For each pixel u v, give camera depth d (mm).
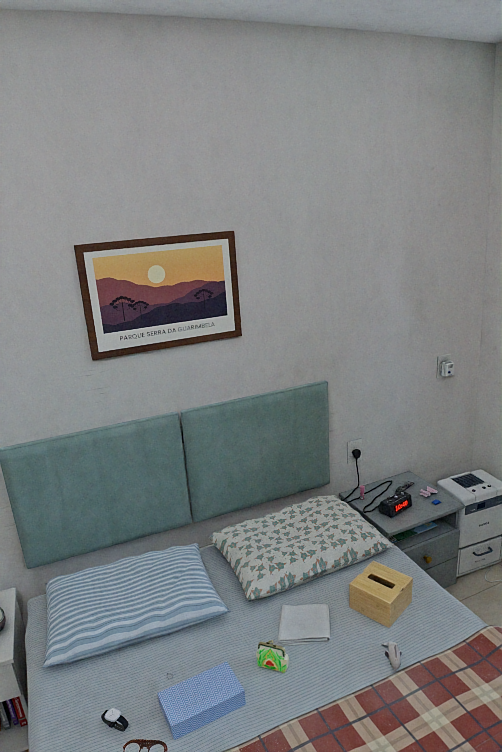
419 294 2459
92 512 2022
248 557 1903
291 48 1925
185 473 2164
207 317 2055
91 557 2145
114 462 2004
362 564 1972
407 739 1295
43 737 1362
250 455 2238
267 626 1716
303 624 1701
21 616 2062
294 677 1516
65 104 1684
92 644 1594
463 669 1485
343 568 1966
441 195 2364
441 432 2755
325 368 2358
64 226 1782
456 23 1977
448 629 1643
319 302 2257
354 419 2499
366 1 1712
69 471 1942
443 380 2663
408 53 2116
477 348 2701
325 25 1935
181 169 1886
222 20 1804
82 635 1595
